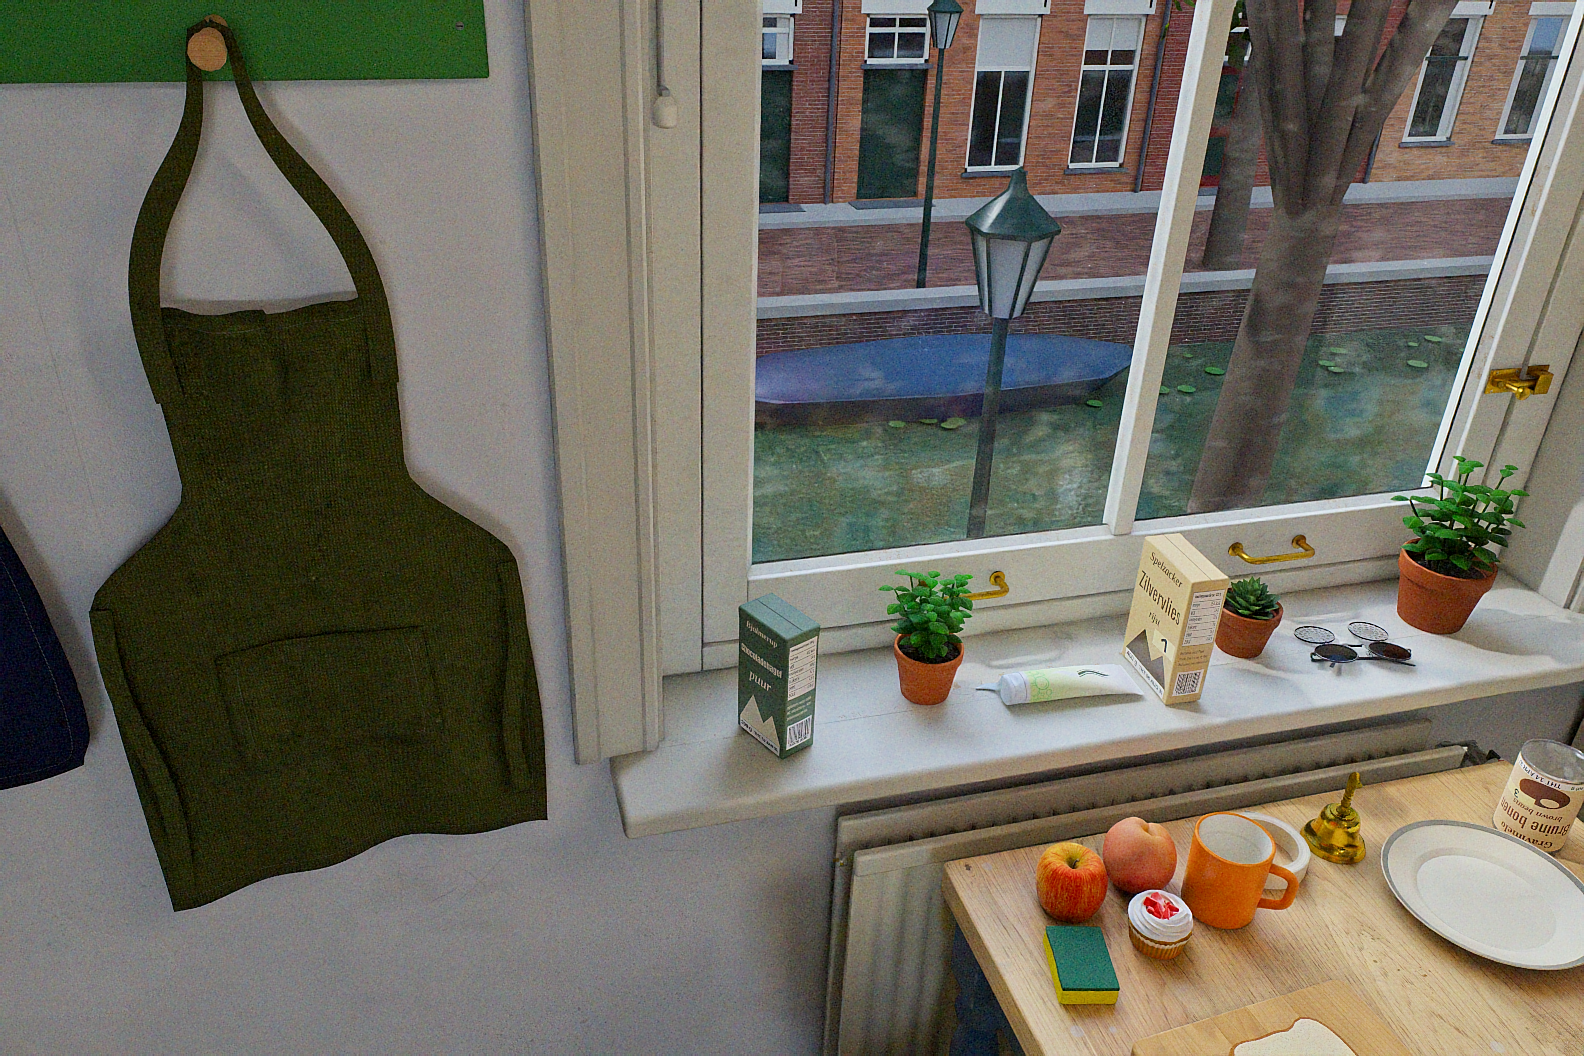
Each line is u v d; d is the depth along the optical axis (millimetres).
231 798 1211
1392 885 1312
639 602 1259
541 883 1425
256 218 997
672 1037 1616
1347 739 1623
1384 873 1326
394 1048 1490
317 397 1031
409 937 1411
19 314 985
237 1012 1397
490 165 1026
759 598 1333
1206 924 1284
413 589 1149
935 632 1394
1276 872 1245
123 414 1044
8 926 1259
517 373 1120
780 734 1331
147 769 1151
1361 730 1635
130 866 1264
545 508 1193
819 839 1512
